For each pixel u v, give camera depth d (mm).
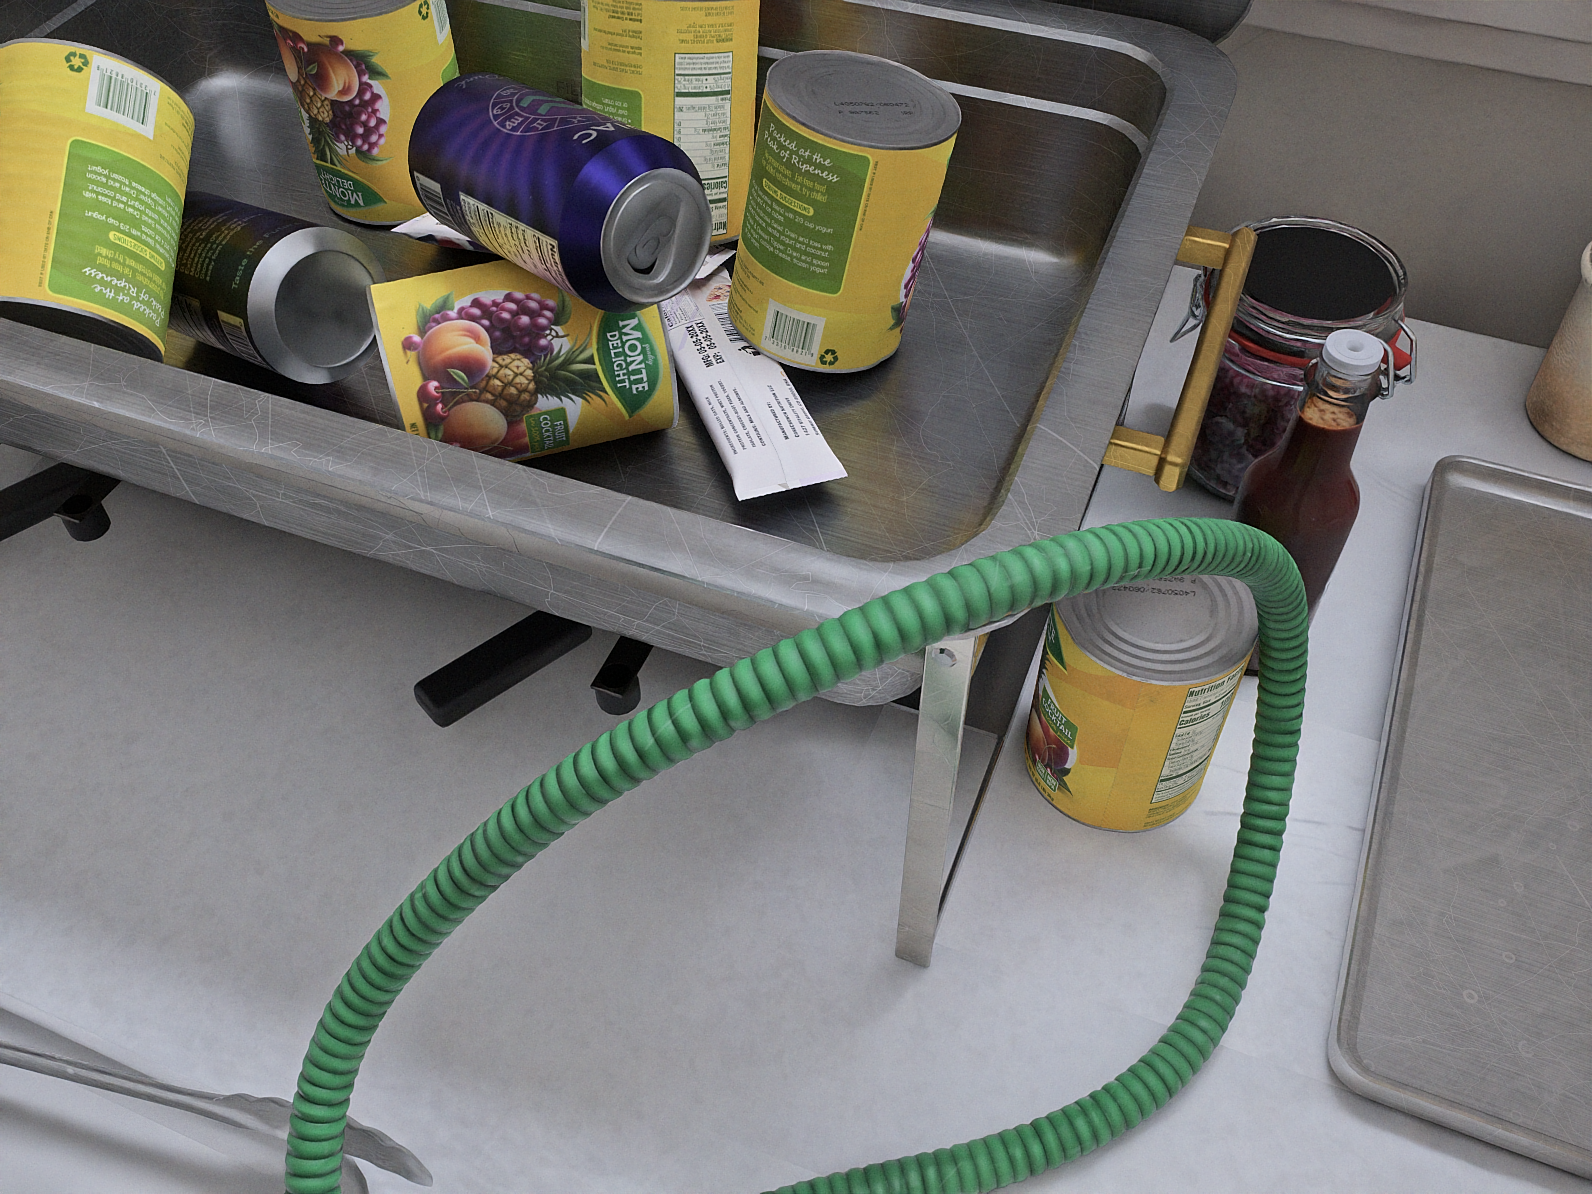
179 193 536
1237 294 498
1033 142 620
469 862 394
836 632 362
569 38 673
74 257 491
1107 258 485
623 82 581
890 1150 494
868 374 597
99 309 494
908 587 366
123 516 699
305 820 584
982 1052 516
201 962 542
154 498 707
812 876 564
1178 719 517
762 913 554
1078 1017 525
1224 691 515
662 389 528
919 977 536
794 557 395
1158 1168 489
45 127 496
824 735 609
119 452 524
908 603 362
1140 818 568
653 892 560
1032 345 608
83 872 569
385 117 626
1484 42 724
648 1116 502
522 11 673
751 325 578
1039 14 596
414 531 486
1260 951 542
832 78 543
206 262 536
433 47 622
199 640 647
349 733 612
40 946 547
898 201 530
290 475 461
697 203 468
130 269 506
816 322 563
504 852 389
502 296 510
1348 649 637
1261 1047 517
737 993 532
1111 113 602
